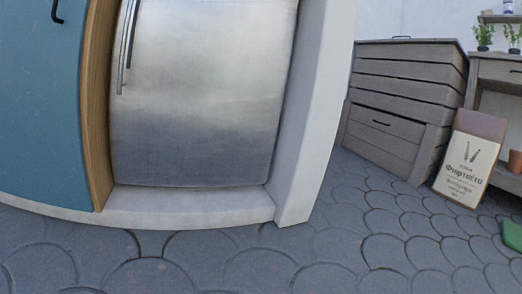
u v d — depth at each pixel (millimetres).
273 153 607
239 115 509
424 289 228
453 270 245
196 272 322
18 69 215
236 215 492
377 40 1145
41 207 286
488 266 188
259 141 545
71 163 287
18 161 231
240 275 334
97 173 349
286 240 466
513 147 576
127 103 403
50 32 235
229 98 490
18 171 232
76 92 276
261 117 532
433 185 723
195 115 468
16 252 152
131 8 335
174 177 476
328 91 468
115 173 415
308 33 491
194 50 438
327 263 378
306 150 478
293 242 459
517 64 419
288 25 510
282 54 519
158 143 446
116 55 375
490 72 577
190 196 514
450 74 690
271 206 532
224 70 473
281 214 509
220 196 544
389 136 1015
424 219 513
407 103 938
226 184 535
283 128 568
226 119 498
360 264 362
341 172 954
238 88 494
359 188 783
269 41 499
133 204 413
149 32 393
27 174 243
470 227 388
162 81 425
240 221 502
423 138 787
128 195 440
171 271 307
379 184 825
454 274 230
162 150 453
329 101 475
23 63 219
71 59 262
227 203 516
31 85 233
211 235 450
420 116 849
